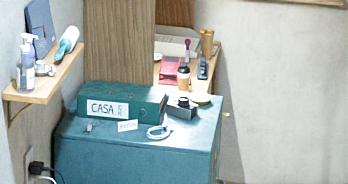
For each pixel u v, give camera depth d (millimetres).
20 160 2802
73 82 3423
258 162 5061
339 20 4752
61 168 3160
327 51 4811
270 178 5076
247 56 4895
